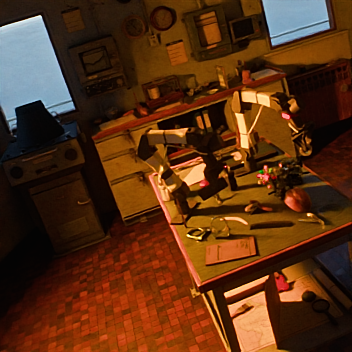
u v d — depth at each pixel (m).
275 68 4.247
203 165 2.721
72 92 4.104
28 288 3.588
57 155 3.614
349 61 4.751
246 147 2.411
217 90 4.017
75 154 3.629
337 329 2.058
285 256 1.766
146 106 4.223
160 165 2.143
